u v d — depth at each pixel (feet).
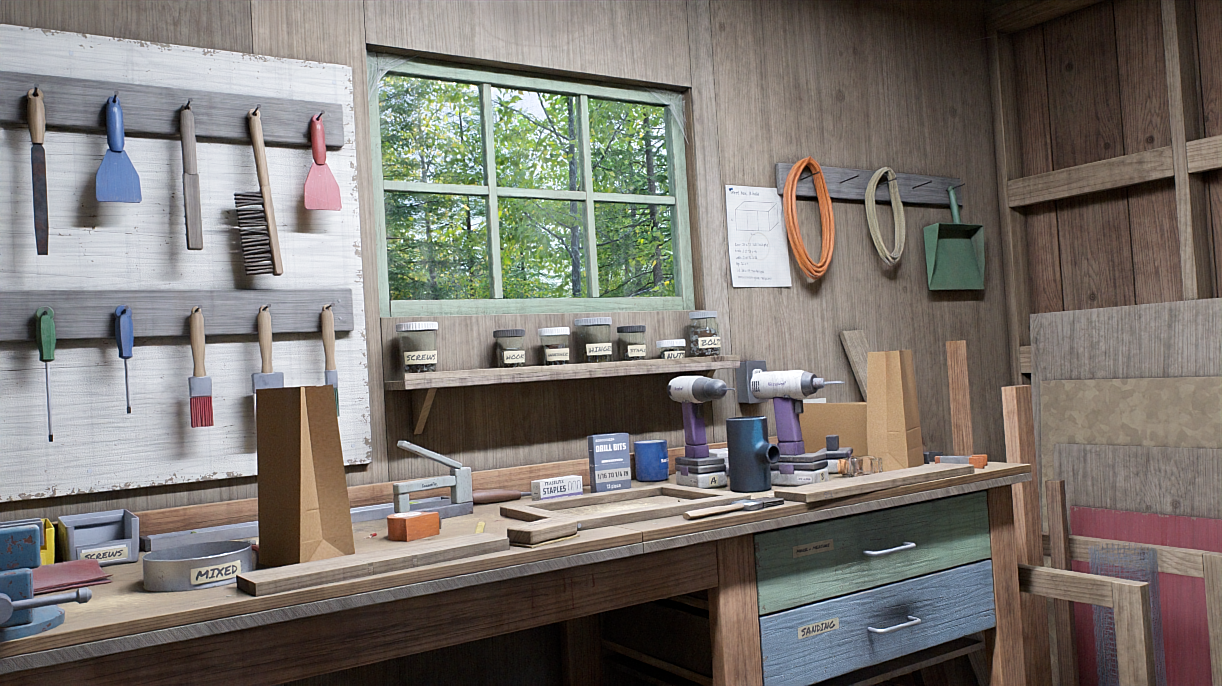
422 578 4.748
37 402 5.735
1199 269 9.258
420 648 4.811
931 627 6.854
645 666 7.236
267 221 6.343
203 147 6.321
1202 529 8.906
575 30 7.998
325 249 6.716
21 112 5.720
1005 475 7.262
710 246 8.643
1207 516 8.913
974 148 10.763
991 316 10.756
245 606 4.297
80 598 3.727
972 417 10.479
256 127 6.356
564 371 7.282
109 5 6.115
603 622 7.551
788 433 7.027
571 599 5.290
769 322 8.971
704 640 6.491
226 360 6.323
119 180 5.891
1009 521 7.393
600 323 7.556
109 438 5.930
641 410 8.138
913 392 7.775
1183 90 9.287
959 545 7.068
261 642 4.407
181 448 6.146
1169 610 9.106
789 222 8.965
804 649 6.193
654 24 8.445
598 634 7.524
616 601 5.446
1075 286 10.529
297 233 6.618
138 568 5.247
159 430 6.083
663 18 8.502
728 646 5.858
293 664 4.477
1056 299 10.714
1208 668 8.793
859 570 6.500
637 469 7.803
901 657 7.085
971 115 10.767
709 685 6.436
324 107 6.704
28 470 5.691
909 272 10.061
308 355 6.612
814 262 9.328
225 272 6.351
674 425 8.315
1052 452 10.267
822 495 6.216
